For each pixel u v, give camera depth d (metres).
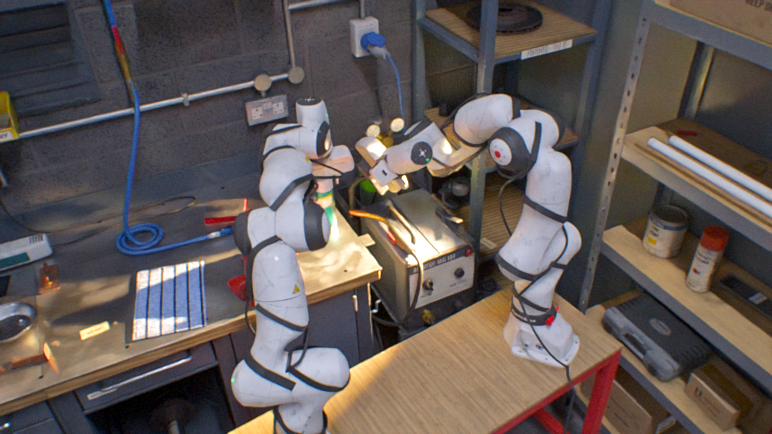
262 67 2.152
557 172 1.522
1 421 1.601
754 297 1.787
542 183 1.543
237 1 2.001
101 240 2.038
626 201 2.291
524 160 1.518
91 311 1.779
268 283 1.309
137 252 1.962
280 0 2.058
